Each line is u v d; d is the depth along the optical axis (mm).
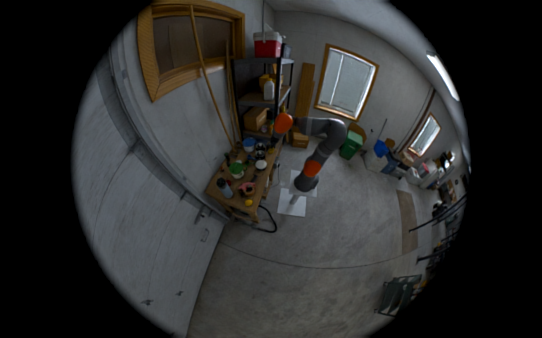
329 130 677
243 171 1167
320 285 930
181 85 468
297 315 577
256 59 713
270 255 1308
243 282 1001
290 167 2314
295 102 2441
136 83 186
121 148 203
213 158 1101
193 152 803
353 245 1287
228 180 1035
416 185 1817
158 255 368
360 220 1559
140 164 331
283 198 1886
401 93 1074
